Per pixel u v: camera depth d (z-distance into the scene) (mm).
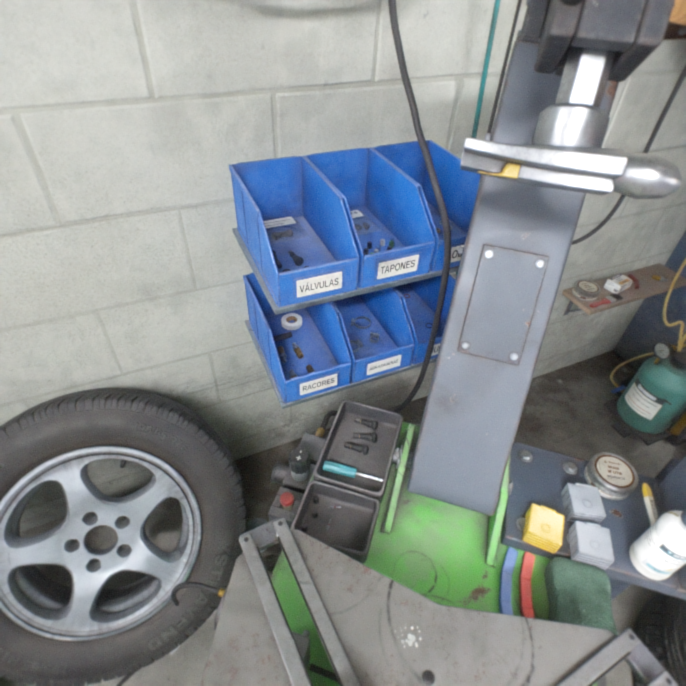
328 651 535
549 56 449
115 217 893
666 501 795
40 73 710
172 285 1033
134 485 1413
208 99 829
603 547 715
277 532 633
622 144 1224
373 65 910
